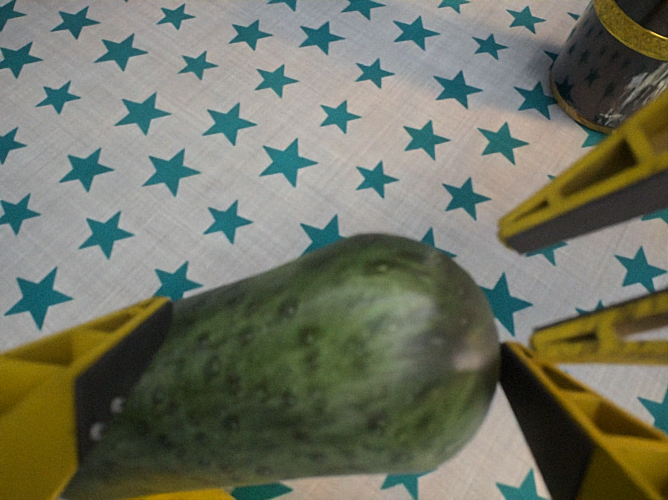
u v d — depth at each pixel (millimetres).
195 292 261
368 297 91
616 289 274
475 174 304
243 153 303
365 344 87
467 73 343
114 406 87
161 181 291
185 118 313
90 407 78
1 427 58
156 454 111
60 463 72
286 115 318
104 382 82
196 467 110
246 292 111
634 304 71
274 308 101
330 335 91
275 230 280
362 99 327
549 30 367
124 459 115
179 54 338
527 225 87
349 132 314
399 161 306
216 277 266
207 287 263
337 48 347
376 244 101
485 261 278
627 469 65
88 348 89
